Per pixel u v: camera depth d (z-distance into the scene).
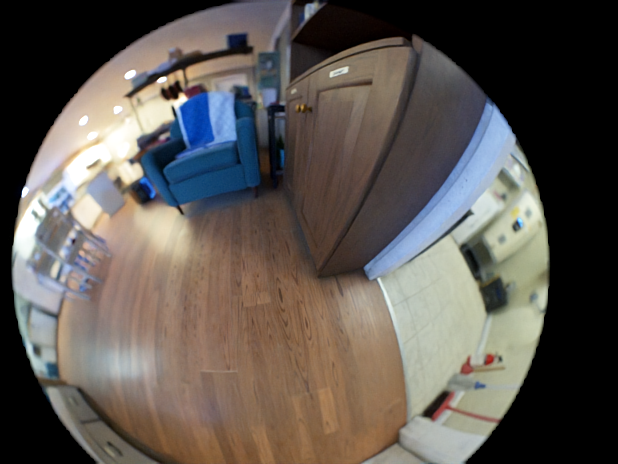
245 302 0.558
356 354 0.437
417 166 0.126
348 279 0.611
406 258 0.411
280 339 0.484
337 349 0.456
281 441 0.246
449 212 0.160
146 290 0.560
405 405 0.250
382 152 0.123
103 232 0.976
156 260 0.666
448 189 0.138
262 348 0.465
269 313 0.537
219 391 0.360
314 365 0.428
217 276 0.617
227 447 0.204
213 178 0.678
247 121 0.415
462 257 0.723
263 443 0.237
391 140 0.100
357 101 0.096
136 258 0.678
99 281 0.523
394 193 0.196
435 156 0.091
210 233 0.761
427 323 0.455
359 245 0.392
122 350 0.350
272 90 0.928
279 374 0.413
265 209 0.863
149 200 1.157
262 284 0.601
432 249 0.741
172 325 0.483
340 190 0.268
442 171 0.113
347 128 0.158
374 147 0.128
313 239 0.541
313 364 0.431
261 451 0.209
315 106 0.205
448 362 0.286
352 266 0.572
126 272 0.616
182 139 0.616
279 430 0.279
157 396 0.281
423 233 0.269
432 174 0.130
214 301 0.556
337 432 0.253
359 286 0.592
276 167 0.906
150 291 0.559
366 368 0.400
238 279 0.611
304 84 0.174
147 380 0.311
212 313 0.528
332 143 0.225
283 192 0.979
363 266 0.612
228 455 0.174
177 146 0.582
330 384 0.383
